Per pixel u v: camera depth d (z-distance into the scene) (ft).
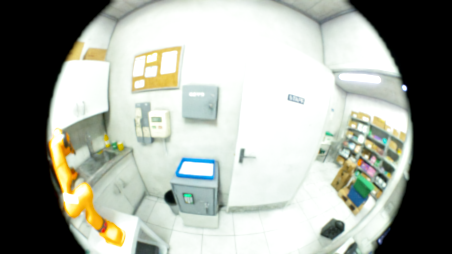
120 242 0.669
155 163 3.714
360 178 3.362
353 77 3.812
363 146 5.923
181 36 2.102
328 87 2.482
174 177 2.657
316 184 6.323
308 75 2.360
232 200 4.069
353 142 7.495
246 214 4.437
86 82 0.926
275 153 3.297
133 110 2.838
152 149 3.471
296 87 2.516
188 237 3.012
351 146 7.190
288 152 3.326
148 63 2.263
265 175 3.633
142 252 1.368
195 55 2.433
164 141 3.335
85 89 0.988
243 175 3.551
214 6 1.669
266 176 3.657
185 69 2.575
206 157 3.721
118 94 2.490
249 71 2.337
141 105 2.806
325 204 4.425
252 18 1.952
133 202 3.080
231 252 2.652
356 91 5.832
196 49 2.357
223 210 4.578
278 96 2.613
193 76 2.685
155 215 3.502
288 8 1.570
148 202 4.010
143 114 2.932
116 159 2.471
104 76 1.691
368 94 4.257
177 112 3.054
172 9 1.486
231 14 1.875
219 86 2.861
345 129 8.030
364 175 4.786
